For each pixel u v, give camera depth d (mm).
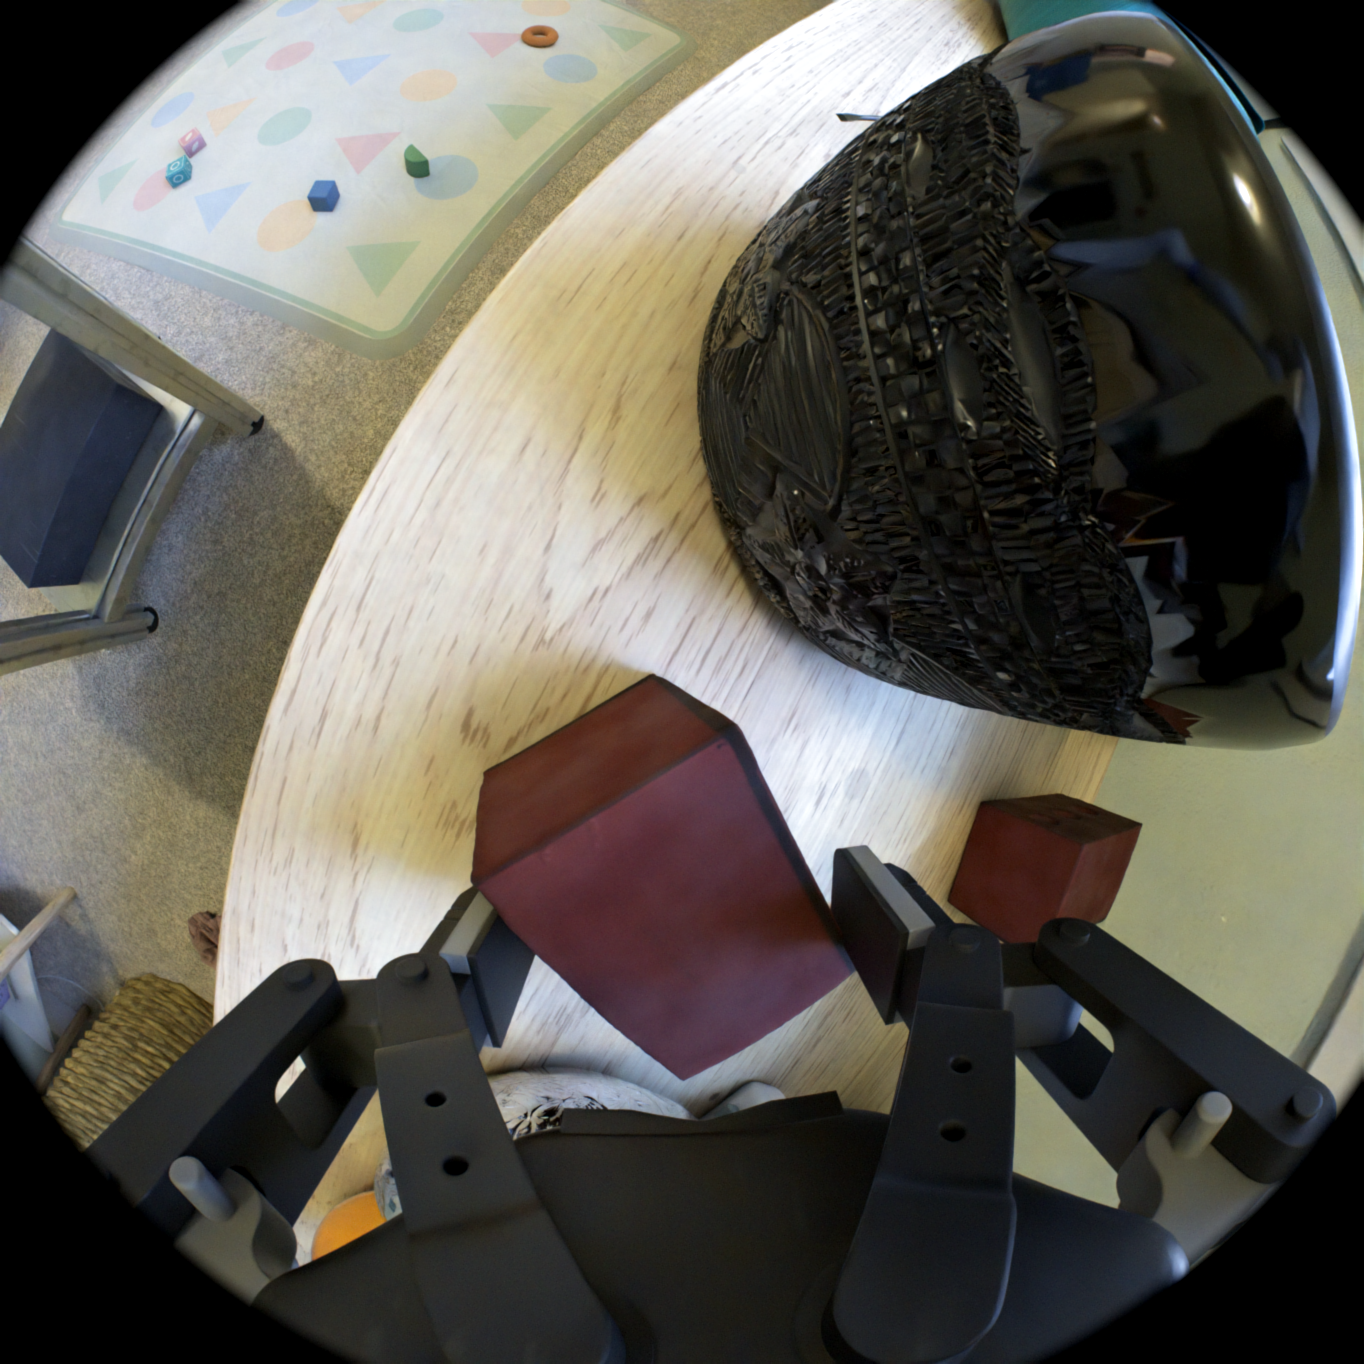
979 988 54
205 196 365
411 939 114
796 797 152
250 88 312
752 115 112
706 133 109
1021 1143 168
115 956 456
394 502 101
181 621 506
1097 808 192
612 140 609
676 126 105
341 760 103
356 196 482
